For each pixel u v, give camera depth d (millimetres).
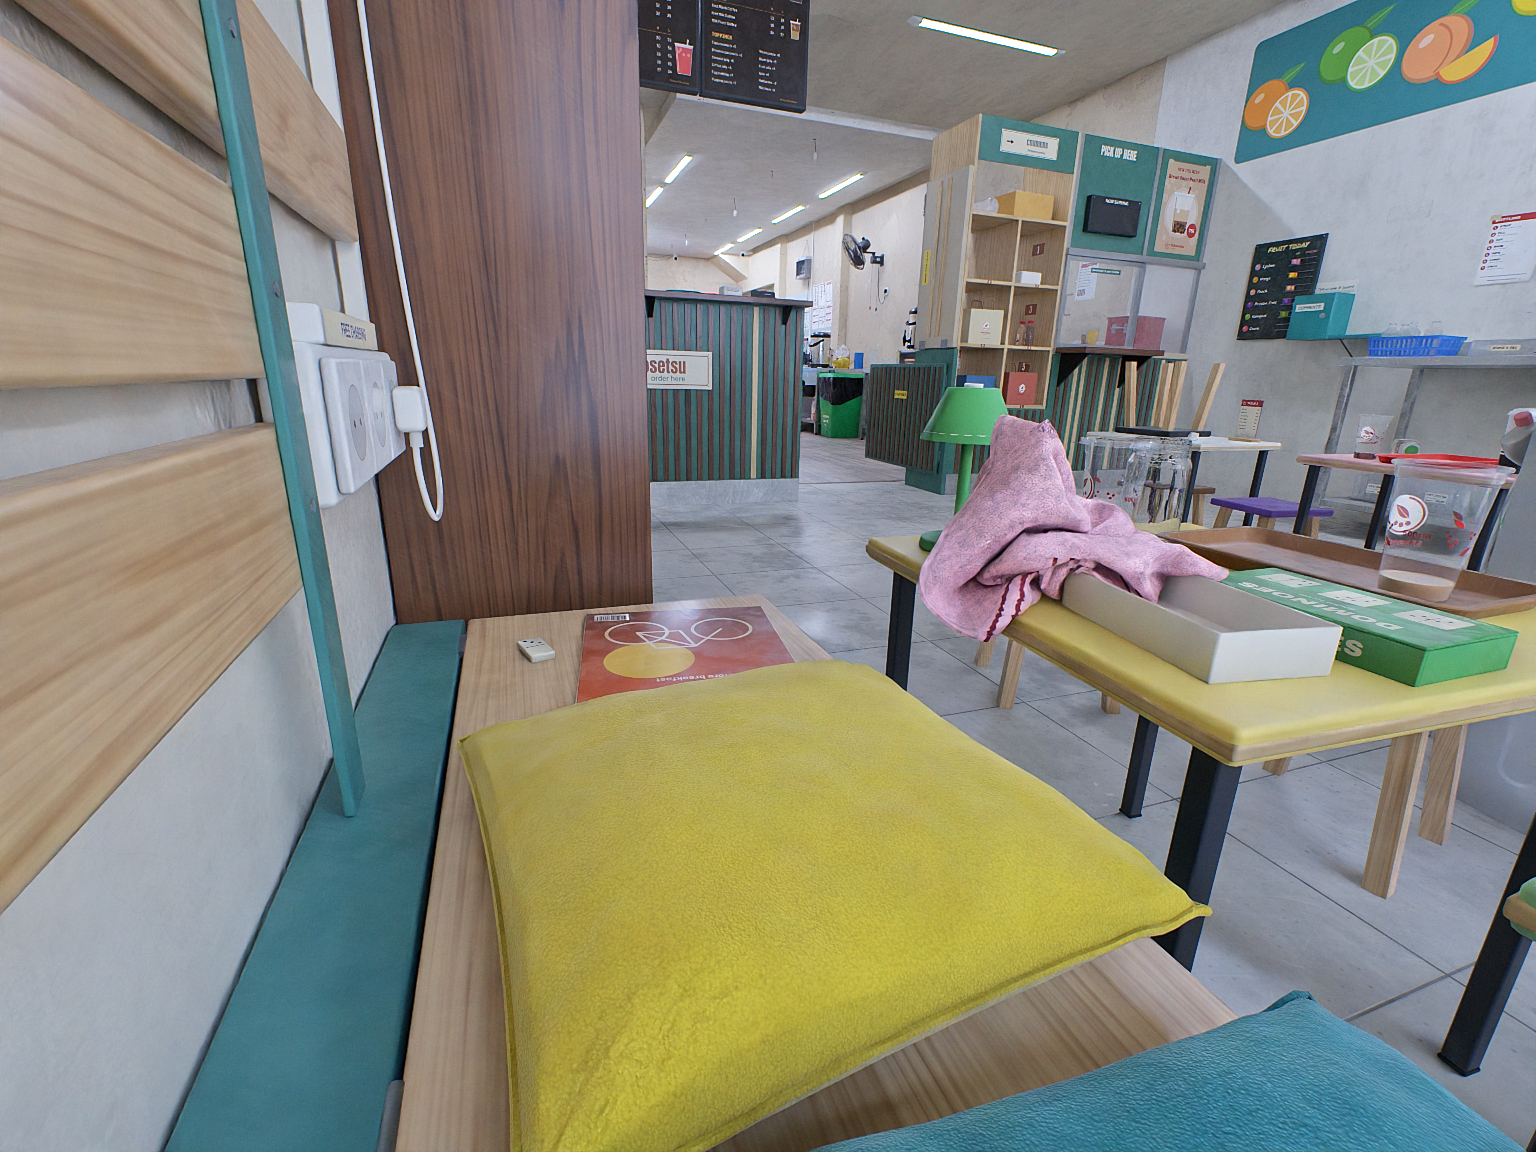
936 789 352
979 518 663
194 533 266
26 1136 194
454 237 717
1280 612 554
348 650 587
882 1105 273
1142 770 1149
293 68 462
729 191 8256
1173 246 4547
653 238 11304
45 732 176
